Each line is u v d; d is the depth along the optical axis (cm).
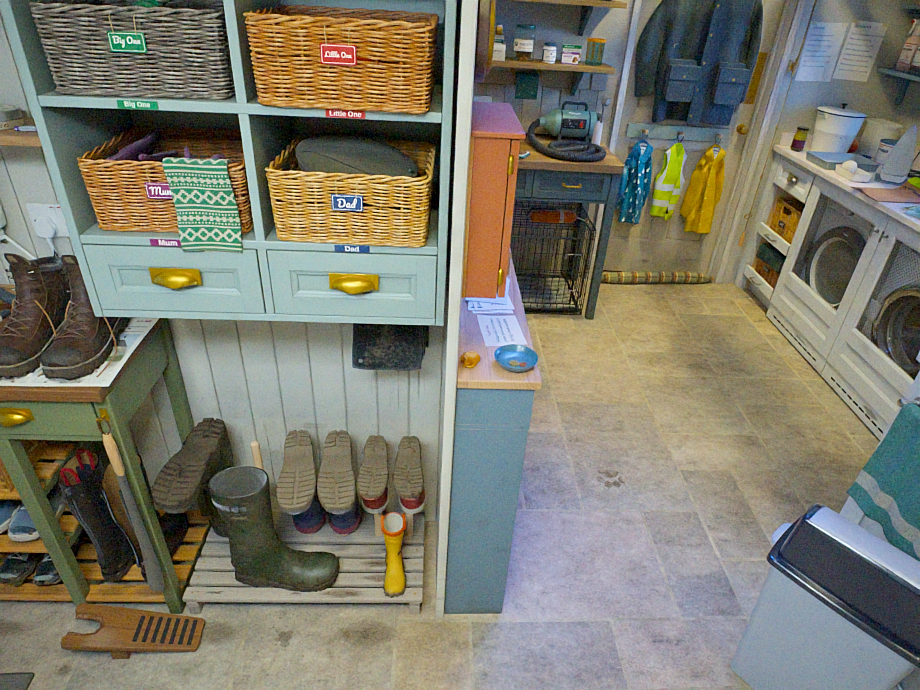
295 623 177.9
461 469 150.4
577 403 278.0
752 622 160.7
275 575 175.4
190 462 163.2
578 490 231.2
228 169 112.5
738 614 188.9
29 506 151.0
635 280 386.5
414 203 114.4
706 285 395.0
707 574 201.3
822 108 326.3
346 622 179.2
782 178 346.5
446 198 115.0
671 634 181.9
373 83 101.1
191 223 115.2
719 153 354.4
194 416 183.6
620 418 270.4
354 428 188.9
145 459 192.3
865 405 275.2
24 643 166.8
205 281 123.1
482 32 102.2
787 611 149.8
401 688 163.6
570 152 298.8
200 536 194.5
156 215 119.9
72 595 171.1
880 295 280.7
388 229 117.5
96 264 118.9
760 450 257.1
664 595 193.5
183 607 178.5
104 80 102.3
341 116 105.9
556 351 315.0
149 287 122.8
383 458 175.4
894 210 256.5
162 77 102.6
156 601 174.7
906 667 129.7
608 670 171.3
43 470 157.4
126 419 144.2
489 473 151.6
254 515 161.6
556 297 341.5
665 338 333.2
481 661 171.5
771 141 350.0
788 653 154.0
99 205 114.8
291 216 115.3
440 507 155.6
